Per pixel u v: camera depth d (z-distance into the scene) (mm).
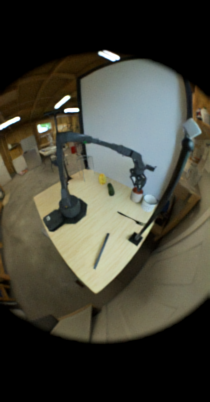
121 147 319
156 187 507
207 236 176
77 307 401
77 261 321
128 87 200
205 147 370
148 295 249
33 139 3085
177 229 622
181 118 169
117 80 181
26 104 883
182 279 156
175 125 219
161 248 682
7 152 2503
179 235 489
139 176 451
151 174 488
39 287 507
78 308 391
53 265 796
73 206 456
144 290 335
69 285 628
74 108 3021
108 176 798
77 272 282
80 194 647
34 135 2993
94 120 520
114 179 763
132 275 714
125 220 475
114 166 679
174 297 94
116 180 752
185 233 411
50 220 422
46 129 3586
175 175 132
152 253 823
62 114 3636
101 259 330
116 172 701
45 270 721
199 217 333
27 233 1090
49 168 2968
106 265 308
